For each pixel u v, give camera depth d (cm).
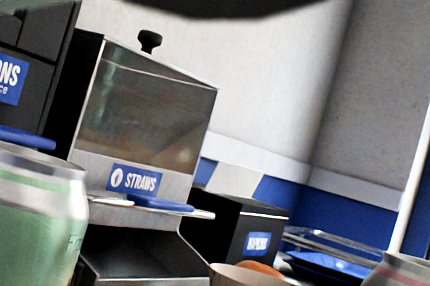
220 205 89.6
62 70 66.7
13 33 57.9
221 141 116.7
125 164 71.4
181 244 81.1
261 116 128.7
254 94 124.8
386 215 140.4
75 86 65.5
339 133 149.0
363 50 149.5
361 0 151.7
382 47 147.4
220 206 89.6
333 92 151.4
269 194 138.7
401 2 146.9
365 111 146.9
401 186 139.9
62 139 65.2
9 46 58.4
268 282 67.8
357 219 143.4
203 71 110.2
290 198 147.5
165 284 69.7
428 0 143.8
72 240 27.8
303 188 150.9
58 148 65.2
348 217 144.5
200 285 75.5
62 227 27.2
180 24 102.8
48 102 62.7
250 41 119.8
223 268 67.1
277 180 140.2
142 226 76.2
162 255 82.1
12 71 58.6
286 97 135.4
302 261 109.3
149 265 79.5
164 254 82.0
